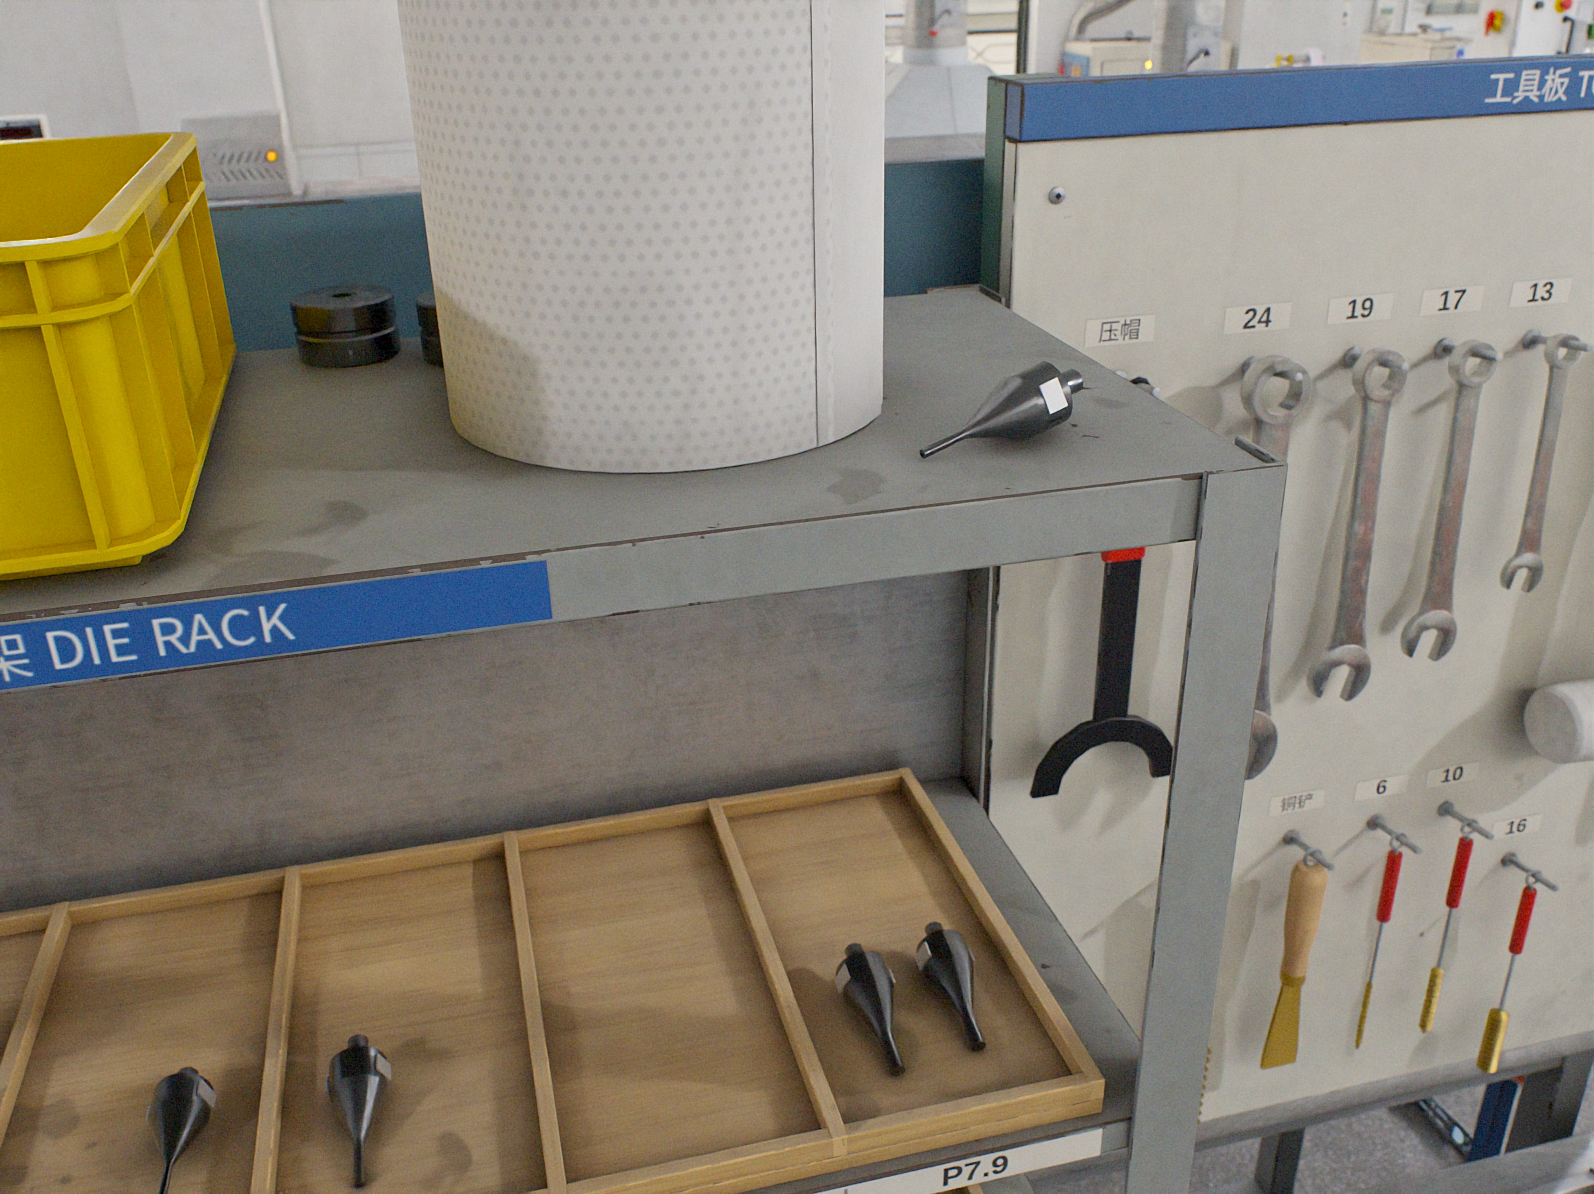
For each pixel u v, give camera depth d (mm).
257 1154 636
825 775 921
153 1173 643
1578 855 1118
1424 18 8025
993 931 773
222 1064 705
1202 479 532
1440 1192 1252
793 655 877
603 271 510
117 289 442
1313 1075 1148
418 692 824
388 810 851
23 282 423
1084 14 7463
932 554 516
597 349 524
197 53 6245
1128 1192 687
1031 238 788
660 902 815
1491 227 859
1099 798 969
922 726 924
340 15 6662
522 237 514
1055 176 776
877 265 571
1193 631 555
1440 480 929
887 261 854
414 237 779
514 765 860
